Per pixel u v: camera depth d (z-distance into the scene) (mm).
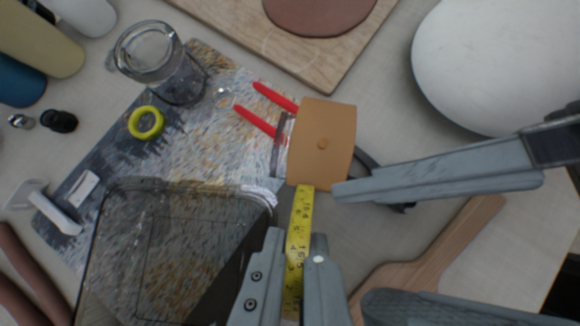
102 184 272
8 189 285
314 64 273
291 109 257
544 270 214
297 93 279
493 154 56
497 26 192
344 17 276
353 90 273
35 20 261
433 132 253
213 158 266
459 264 221
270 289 71
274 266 82
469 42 199
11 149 298
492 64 191
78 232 258
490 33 193
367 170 250
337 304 67
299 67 274
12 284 253
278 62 278
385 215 238
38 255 262
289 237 97
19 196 258
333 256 233
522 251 219
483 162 58
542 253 217
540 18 185
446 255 212
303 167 173
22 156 294
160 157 273
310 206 108
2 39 243
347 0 281
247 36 291
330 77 267
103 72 313
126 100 299
